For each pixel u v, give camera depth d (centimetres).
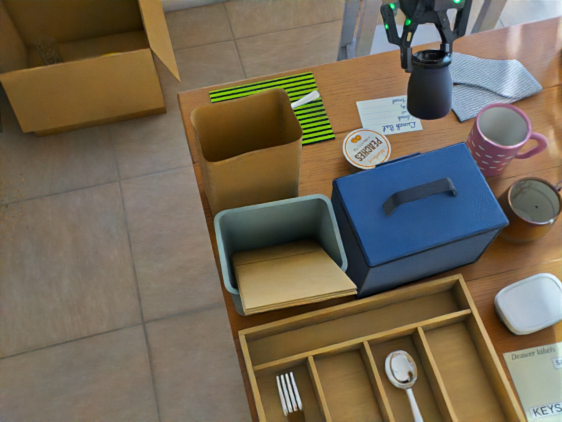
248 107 85.8
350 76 110.6
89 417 156.0
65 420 155.6
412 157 86.7
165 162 188.9
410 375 85.7
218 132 89.1
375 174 85.2
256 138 93.4
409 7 92.8
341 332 89.5
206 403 158.1
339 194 83.9
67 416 156.1
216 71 204.7
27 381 159.6
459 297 90.2
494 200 83.9
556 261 95.9
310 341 88.8
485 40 114.9
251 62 206.7
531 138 95.9
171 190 184.8
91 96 174.3
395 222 82.0
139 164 188.4
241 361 87.9
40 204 181.6
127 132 193.3
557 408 86.1
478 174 85.6
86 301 169.1
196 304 169.5
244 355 83.3
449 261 89.8
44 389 158.8
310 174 101.6
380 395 82.3
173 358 162.9
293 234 93.3
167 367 161.8
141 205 182.3
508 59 113.1
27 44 204.2
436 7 84.8
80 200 182.5
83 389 159.0
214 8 216.6
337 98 108.5
